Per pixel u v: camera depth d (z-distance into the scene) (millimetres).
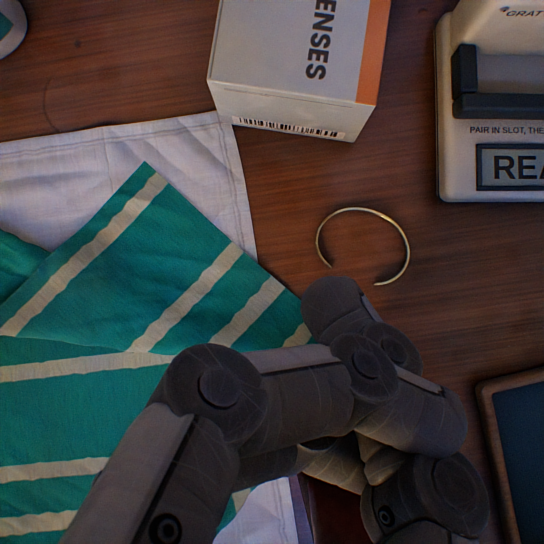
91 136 320
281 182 321
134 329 309
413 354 104
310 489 300
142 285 313
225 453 59
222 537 320
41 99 322
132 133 320
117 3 322
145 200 319
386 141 321
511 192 293
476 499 82
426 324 320
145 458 54
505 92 292
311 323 109
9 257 313
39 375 319
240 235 320
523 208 320
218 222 320
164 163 320
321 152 321
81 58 322
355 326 103
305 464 94
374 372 80
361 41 250
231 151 320
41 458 319
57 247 321
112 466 53
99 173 320
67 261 311
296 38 249
